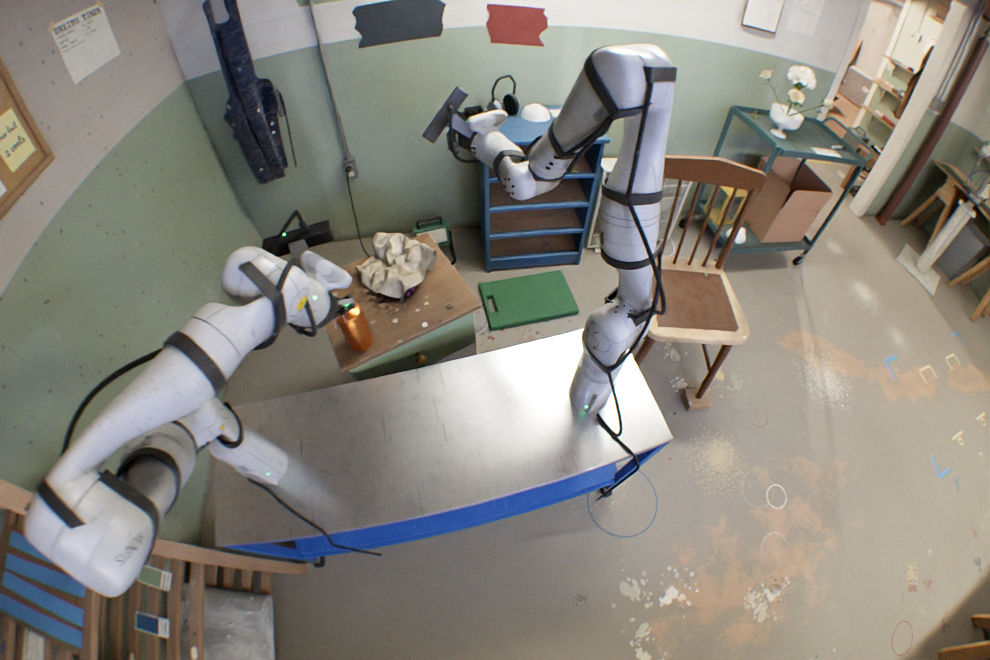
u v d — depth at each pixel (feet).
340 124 5.283
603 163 5.707
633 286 2.062
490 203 5.656
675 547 3.918
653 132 1.510
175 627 1.899
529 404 2.961
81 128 2.454
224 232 5.495
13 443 1.604
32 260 2.008
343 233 7.061
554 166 1.981
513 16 4.403
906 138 5.915
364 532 3.493
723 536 3.931
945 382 4.859
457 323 3.605
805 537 3.748
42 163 1.990
